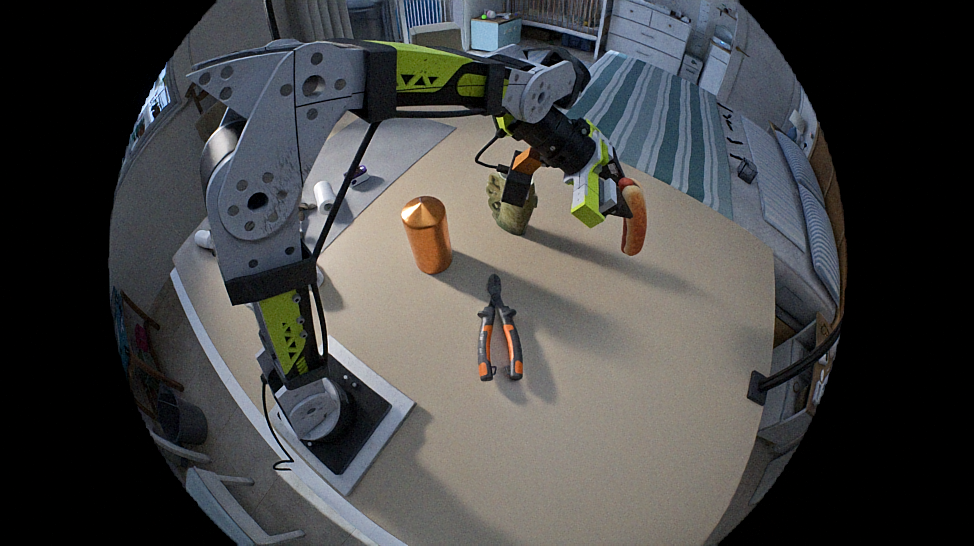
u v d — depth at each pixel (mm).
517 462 381
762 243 589
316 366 251
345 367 430
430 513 339
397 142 779
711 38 2274
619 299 520
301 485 906
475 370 460
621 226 612
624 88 1392
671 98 1384
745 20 1071
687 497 314
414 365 464
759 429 779
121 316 673
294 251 170
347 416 359
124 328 685
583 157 331
